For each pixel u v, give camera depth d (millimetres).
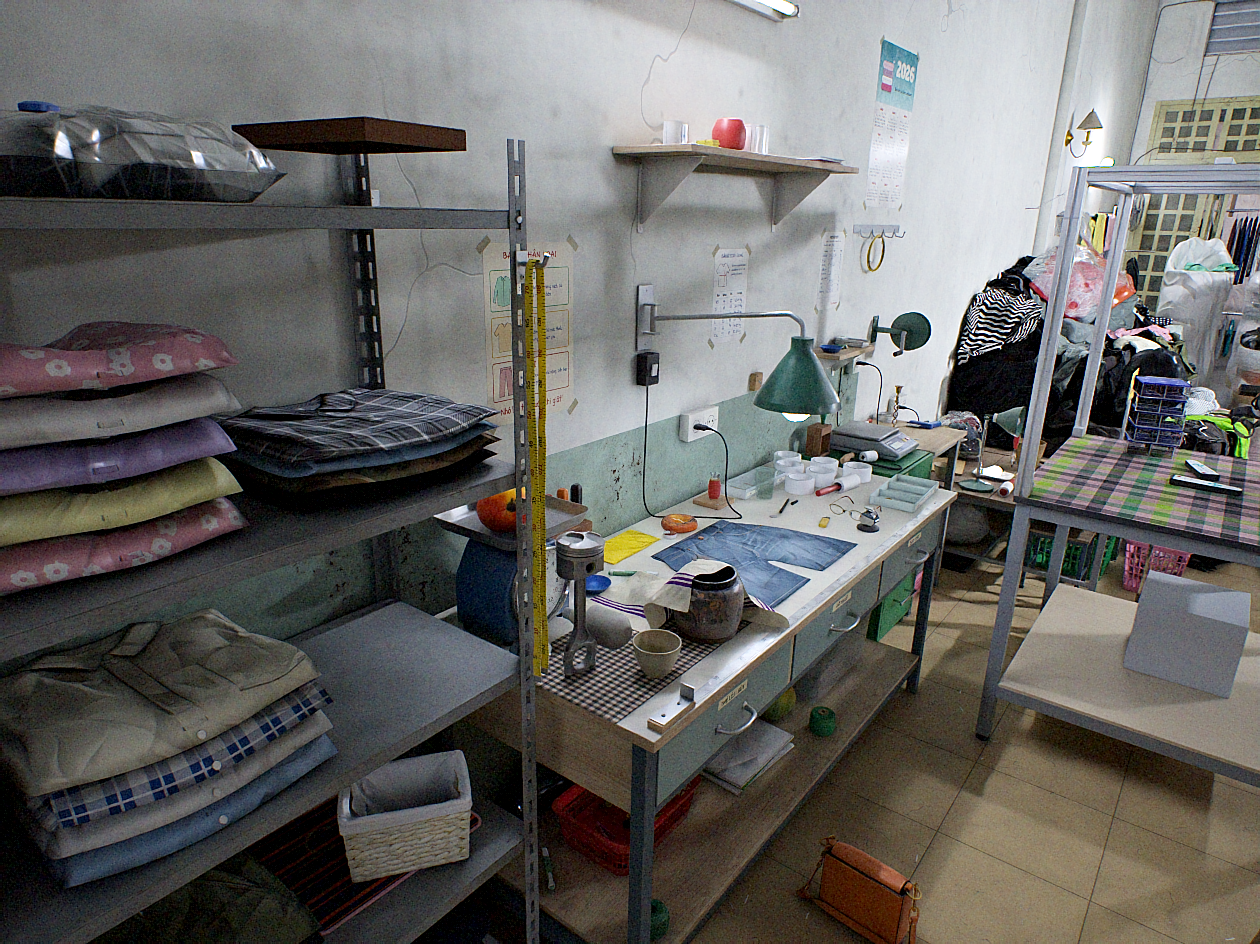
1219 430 4319
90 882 989
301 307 1456
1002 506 3810
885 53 3179
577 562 1524
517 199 1227
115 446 921
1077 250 5756
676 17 2121
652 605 1800
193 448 975
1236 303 11402
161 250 1253
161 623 1320
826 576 2118
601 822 2118
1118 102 7256
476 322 1791
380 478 1179
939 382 4666
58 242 1144
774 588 2032
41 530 864
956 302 4608
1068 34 5363
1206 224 8059
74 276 1168
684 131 2039
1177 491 2575
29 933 918
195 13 1222
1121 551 4397
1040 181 5581
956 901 2108
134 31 1165
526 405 1336
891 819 2391
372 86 1477
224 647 1190
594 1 1875
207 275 1315
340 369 1545
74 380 844
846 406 3614
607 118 1991
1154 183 2897
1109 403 4403
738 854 2028
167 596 931
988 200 4694
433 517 1808
